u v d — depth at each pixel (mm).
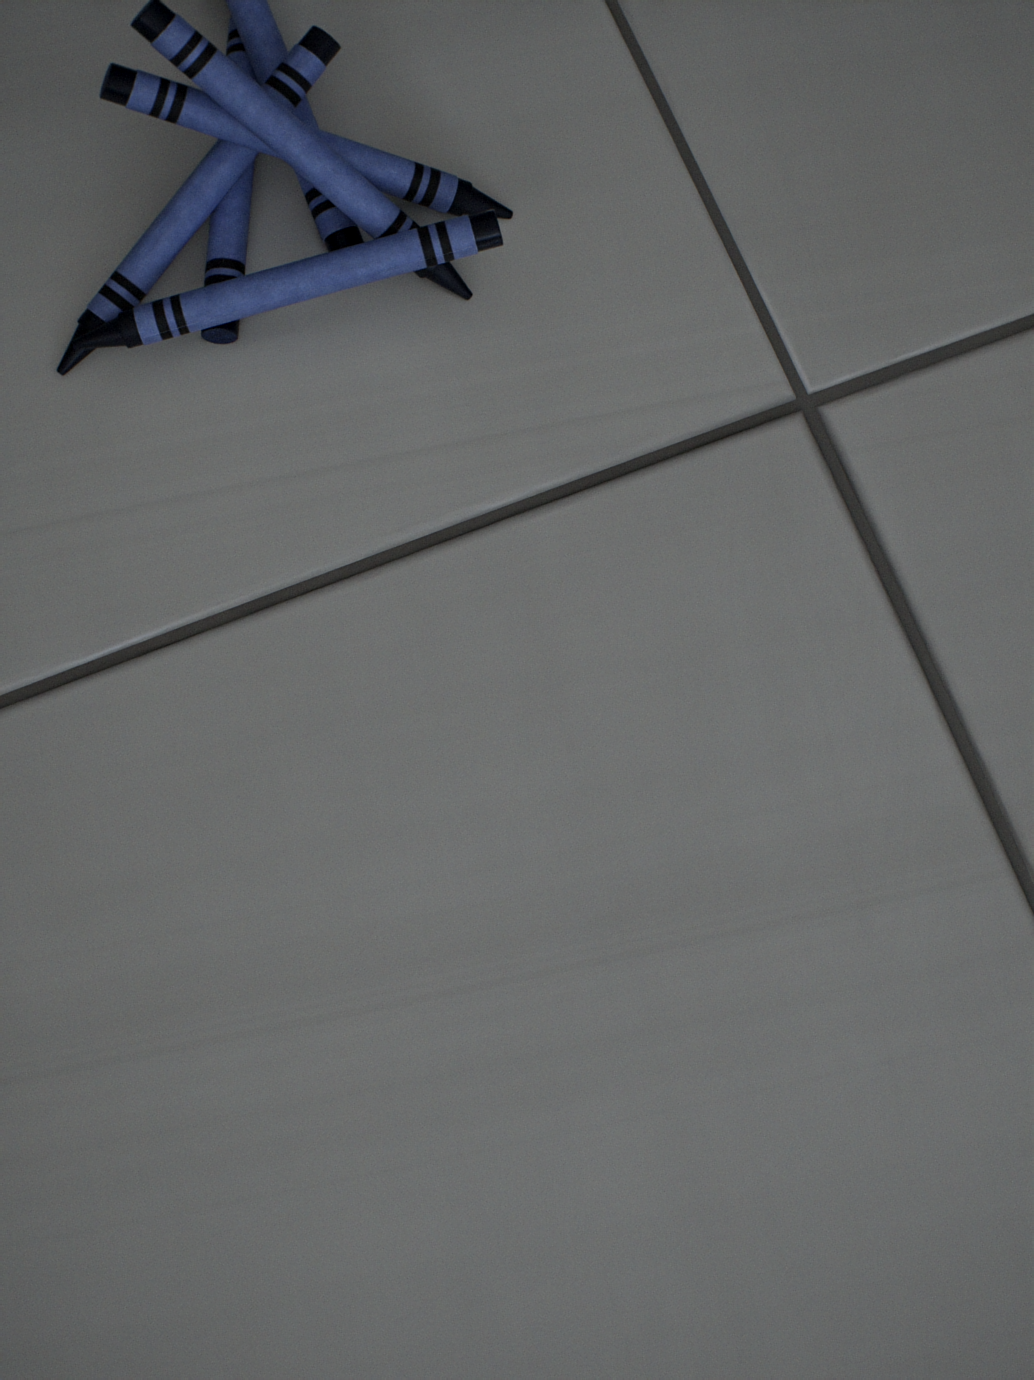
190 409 496
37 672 480
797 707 481
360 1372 444
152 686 480
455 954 466
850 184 514
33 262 505
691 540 490
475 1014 463
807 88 521
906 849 473
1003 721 481
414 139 515
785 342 505
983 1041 462
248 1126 456
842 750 478
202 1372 443
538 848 472
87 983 463
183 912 468
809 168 515
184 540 488
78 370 499
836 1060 461
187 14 523
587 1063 460
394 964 465
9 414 496
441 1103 458
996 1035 463
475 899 469
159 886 469
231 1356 444
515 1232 451
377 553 490
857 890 470
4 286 504
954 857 473
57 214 509
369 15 523
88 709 479
